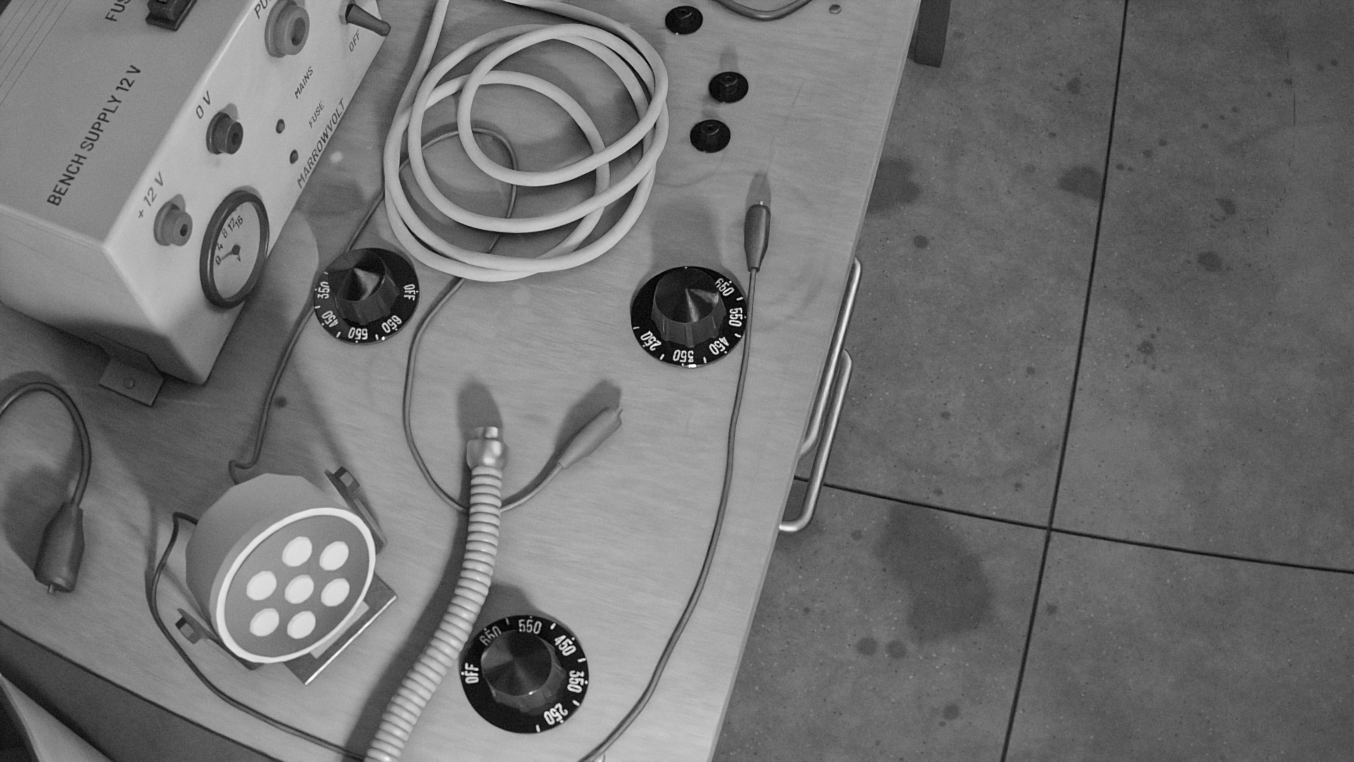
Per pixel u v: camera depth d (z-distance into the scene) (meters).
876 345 1.716
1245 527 1.532
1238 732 1.349
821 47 0.867
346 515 0.562
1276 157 1.919
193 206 0.651
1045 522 1.547
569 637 0.604
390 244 0.760
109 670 0.570
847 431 1.632
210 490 0.647
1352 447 1.599
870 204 1.864
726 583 0.631
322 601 0.561
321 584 0.558
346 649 0.594
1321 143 1.935
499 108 0.830
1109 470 1.592
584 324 0.730
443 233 0.767
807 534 1.538
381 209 0.777
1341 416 1.631
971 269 1.794
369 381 0.700
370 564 0.583
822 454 0.890
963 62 2.036
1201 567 1.498
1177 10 2.113
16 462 0.644
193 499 0.643
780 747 1.355
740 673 1.416
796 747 1.355
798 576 1.501
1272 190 1.879
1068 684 1.404
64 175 0.603
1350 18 2.106
